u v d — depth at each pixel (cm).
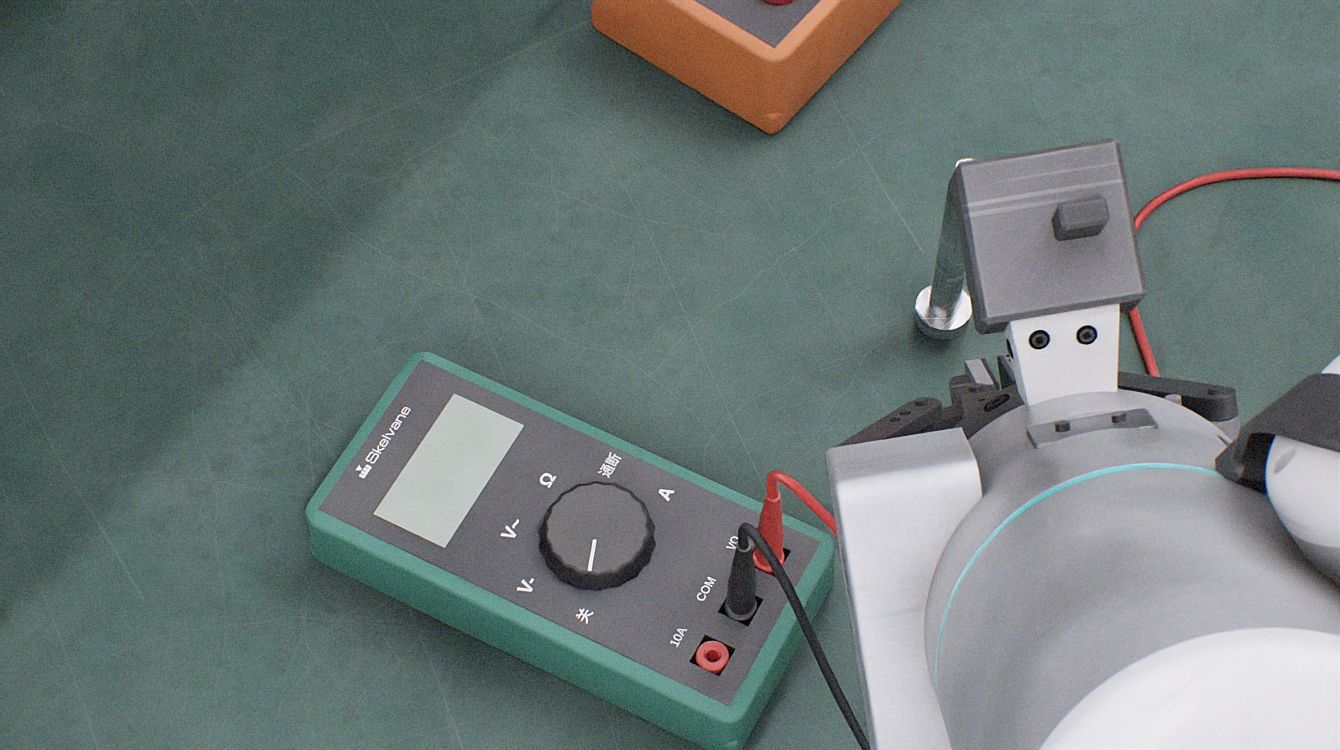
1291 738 44.7
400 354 96.5
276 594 90.9
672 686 85.2
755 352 96.6
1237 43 104.9
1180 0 106.2
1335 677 44.7
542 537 87.6
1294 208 100.4
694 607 86.7
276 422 94.8
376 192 100.6
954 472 58.6
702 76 101.8
